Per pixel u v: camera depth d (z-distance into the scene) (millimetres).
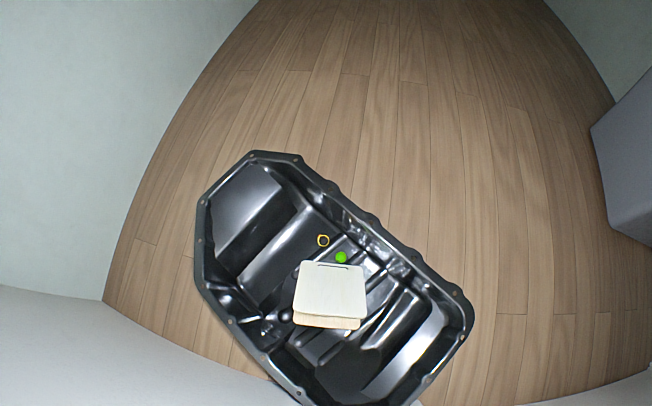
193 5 558
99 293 434
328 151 543
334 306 346
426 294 363
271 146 560
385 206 486
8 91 169
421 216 472
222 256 385
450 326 314
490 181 489
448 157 519
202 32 645
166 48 527
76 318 279
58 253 324
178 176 551
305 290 367
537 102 577
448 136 540
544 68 646
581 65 672
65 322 242
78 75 307
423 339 328
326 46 699
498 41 704
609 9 462
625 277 350
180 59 595
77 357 182
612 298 340
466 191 485
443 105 578
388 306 406
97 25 303
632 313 307
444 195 485
